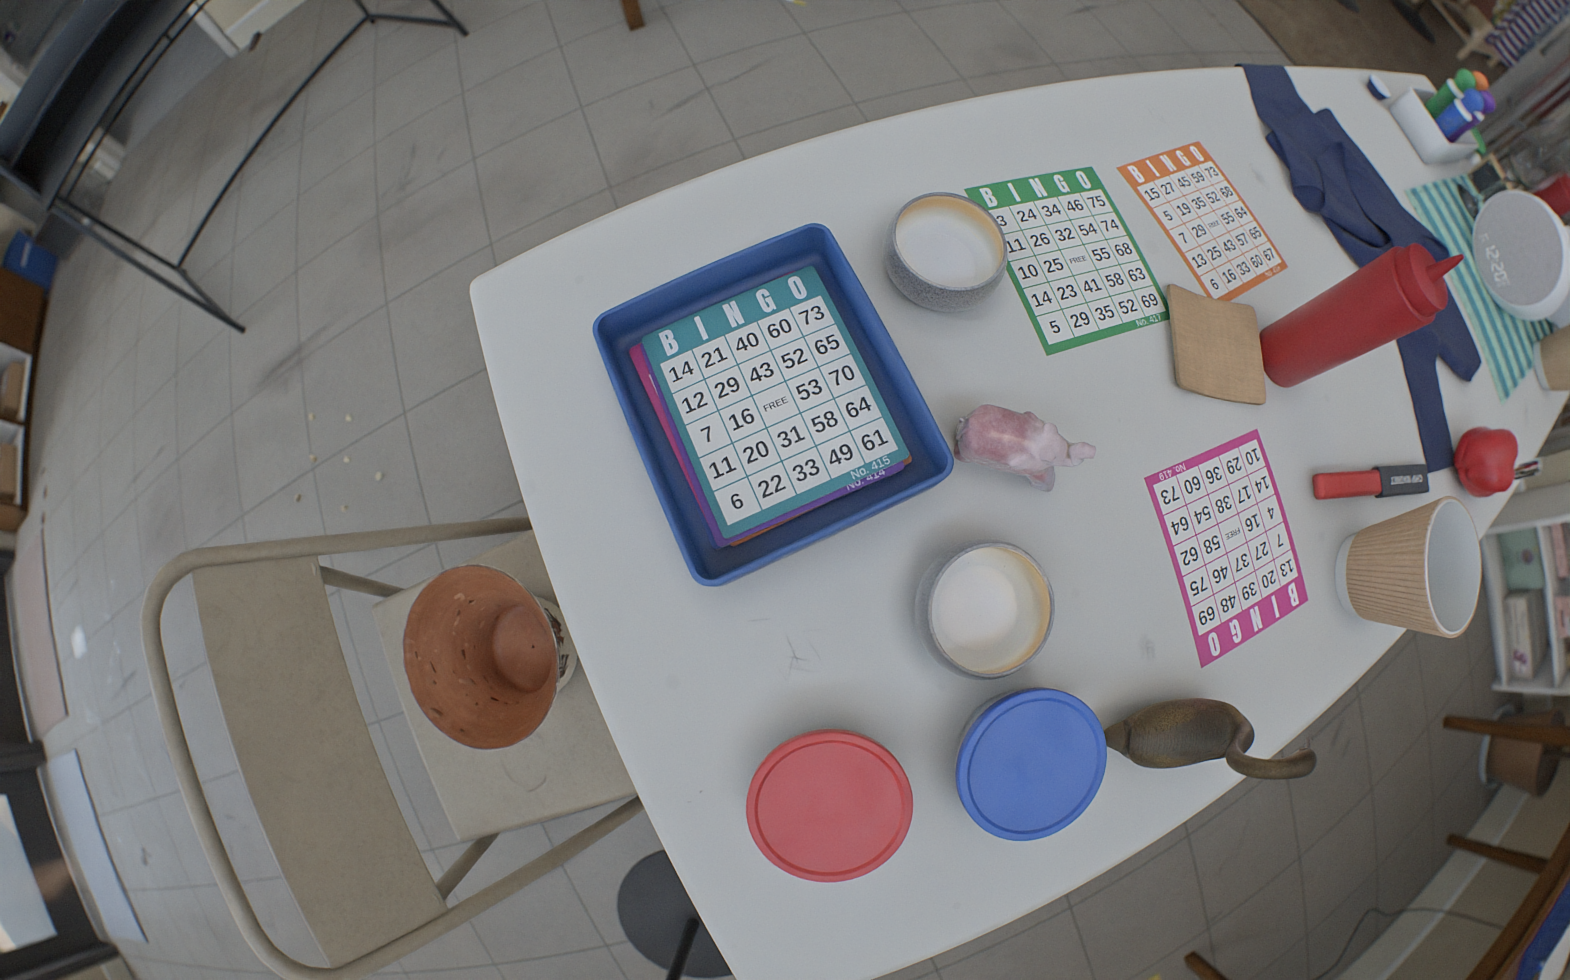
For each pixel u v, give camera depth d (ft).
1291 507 1.249
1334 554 1.227
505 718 1.788
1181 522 1.250
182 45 5.196
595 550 1.265
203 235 4.272
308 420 3.883
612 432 1.302
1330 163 1.385
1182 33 4.379
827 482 1.233
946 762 1.188
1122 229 1.361
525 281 1.363
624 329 1.293
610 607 1.247
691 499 1.264
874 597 1.242
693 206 1.382
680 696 1.218
